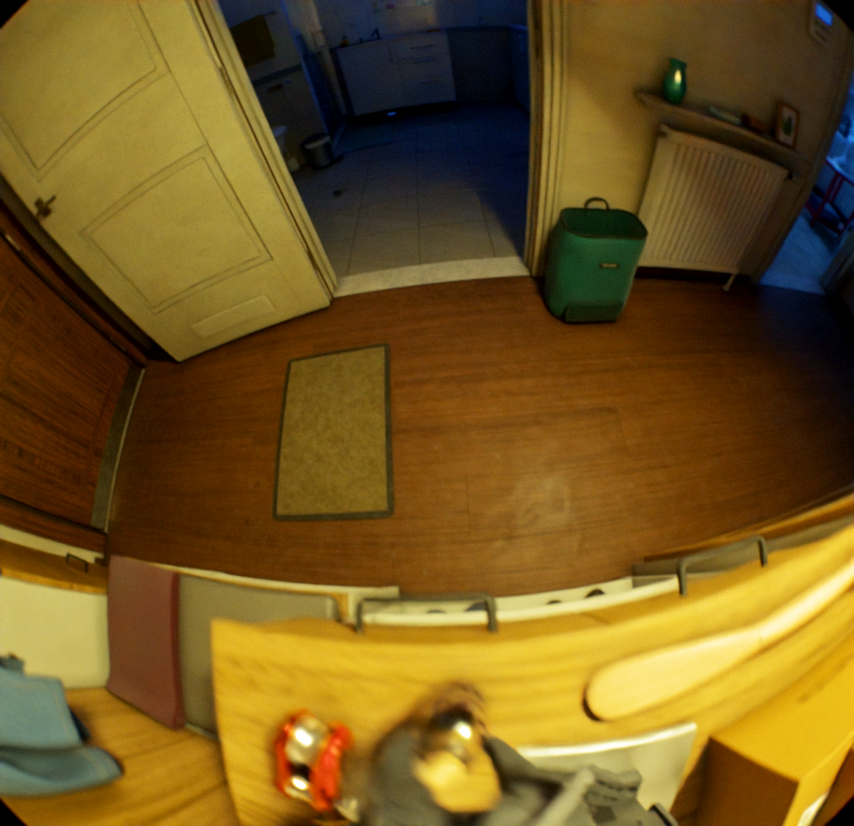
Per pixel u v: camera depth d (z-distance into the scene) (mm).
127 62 329
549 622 296
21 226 603
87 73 275
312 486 1108
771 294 1183
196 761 295
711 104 541
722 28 267
